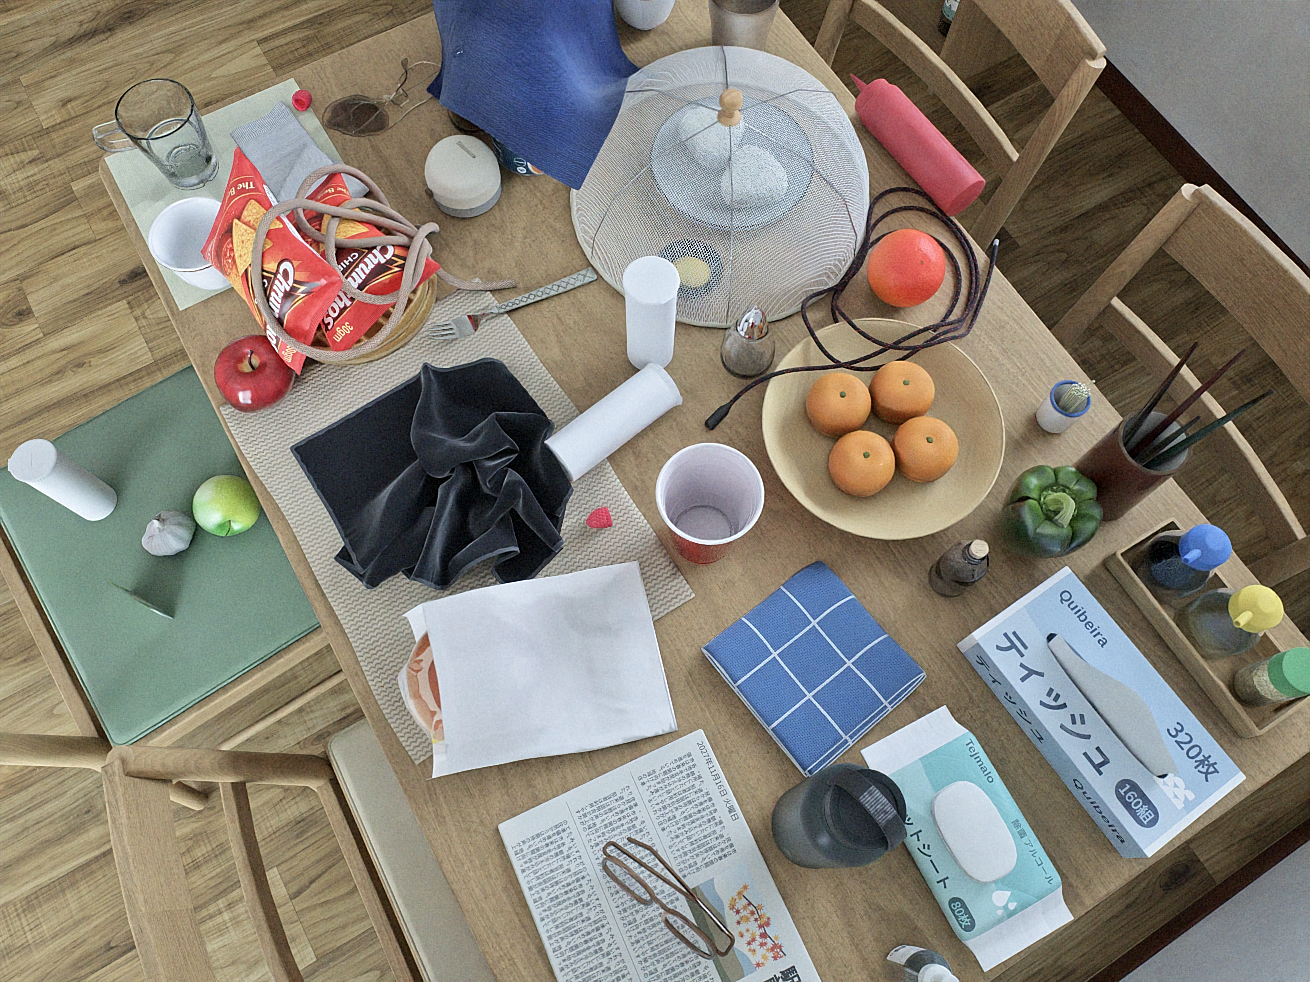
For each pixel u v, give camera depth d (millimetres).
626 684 919
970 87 2077
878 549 981
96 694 1181
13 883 1510
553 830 878
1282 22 1677
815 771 898
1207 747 870
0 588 1671
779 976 839
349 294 963
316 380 1034
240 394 965
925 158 1093
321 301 921
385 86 1175
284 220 923
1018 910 826
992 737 918
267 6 2128
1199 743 871
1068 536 901
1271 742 920
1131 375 1843
